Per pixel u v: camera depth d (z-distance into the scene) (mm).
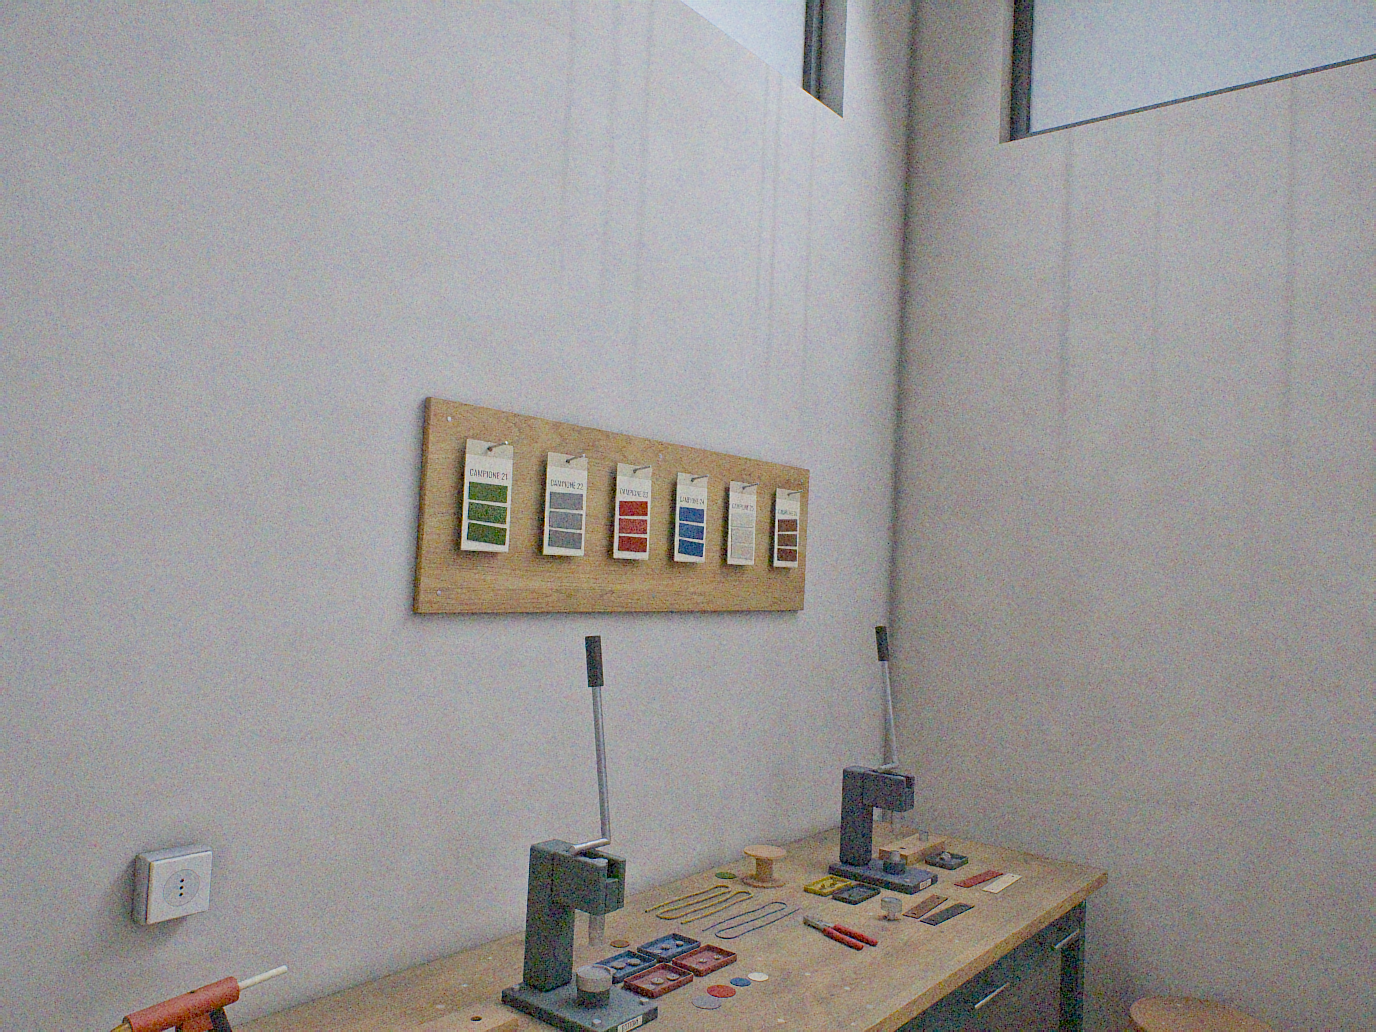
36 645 1338
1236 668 2570
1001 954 2074
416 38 1792
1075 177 2905
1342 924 2398
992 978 2141
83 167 1377
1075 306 2881
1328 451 2478
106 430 1402
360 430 1711
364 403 1717
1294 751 2481
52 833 1354
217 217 1520
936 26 3209
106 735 1405
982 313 3052
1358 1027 2366
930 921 2157
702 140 2426
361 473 1714
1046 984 2809
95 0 1387
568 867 1648
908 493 3164
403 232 1775
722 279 2492
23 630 1326
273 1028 1545
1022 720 2898
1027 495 2931
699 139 2417
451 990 1710
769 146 2644
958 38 3159
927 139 3203
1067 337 2889
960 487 3059
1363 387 2442
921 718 3088
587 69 2123
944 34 3190
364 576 1720
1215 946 2559
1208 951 2568
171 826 1475
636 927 2047
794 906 2221
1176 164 2738
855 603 3011
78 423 1375
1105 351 2821
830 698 2904
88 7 1380
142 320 1438
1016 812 2891
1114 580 2767
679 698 2376
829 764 2903
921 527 3129
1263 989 2488
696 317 2413
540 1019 1613
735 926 2075
